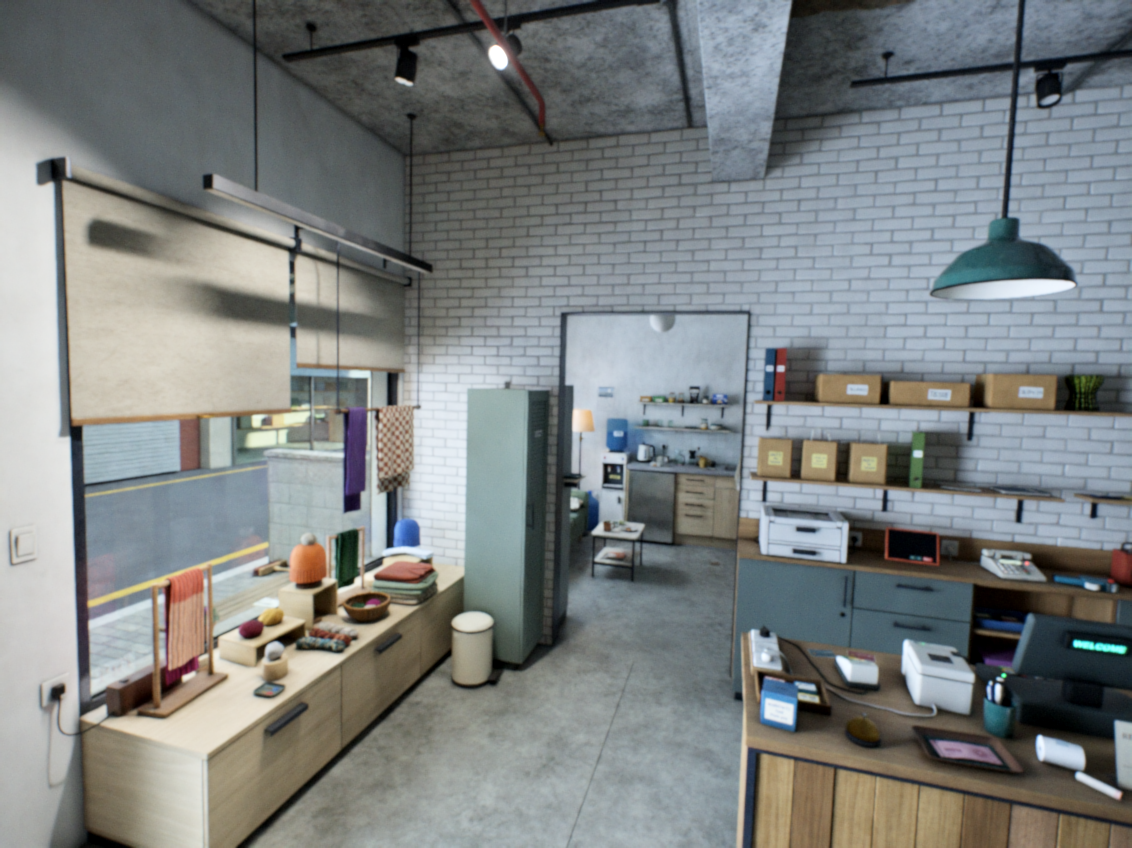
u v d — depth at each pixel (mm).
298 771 2367
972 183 3010
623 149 3527
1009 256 1422
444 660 3615
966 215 3026
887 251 3143
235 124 2627
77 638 2097
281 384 2930
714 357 6667
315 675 2460
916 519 3179
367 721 2820
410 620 3166
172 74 2328
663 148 3455
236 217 2656
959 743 1454
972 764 1363
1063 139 2885
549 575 3836
